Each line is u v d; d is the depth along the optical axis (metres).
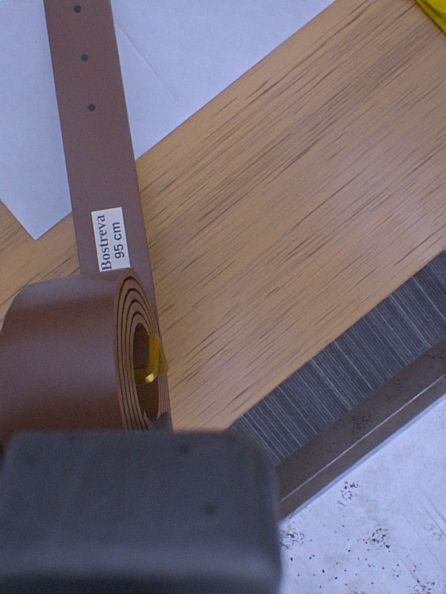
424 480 0.206
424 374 0.237
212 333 0.227
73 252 0.220
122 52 0.216
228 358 0.228
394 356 1.148
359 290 0.231
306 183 0.226
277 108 0.223
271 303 0.228
